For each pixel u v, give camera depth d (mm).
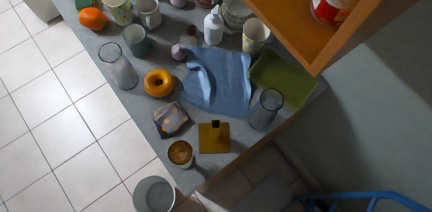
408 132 851
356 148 1138
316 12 494
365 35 455
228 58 1064
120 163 1831
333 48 404
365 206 1368
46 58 2054
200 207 1757
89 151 1852
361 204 1392
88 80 2006
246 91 1023
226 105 1006
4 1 2199
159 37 1088
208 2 1094
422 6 605
